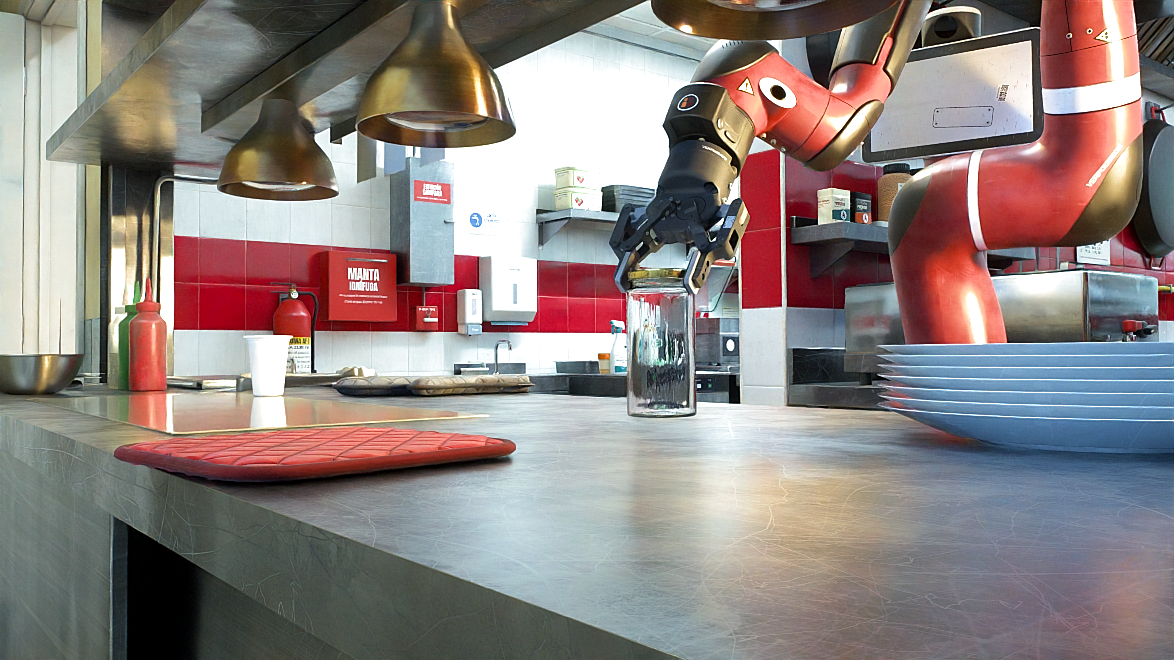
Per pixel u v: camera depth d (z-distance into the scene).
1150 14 2.952
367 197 4.505
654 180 5.680
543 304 5.138
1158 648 0.195
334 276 4.271
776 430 0.738
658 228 0.944
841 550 0.294
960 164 1.239
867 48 1.072
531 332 5.085
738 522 0.343
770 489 0.424
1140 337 1.916
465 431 0.752
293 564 0.359
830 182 2.451
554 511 0.370
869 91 1.055
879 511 0.364
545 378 4.639
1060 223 1.173
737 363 6.060
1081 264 1.992
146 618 1.445
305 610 0.349
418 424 0.830
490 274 4.783
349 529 0.335
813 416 0.891
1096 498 0.391
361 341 4.466
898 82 1.391
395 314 4.457
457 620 0.262
